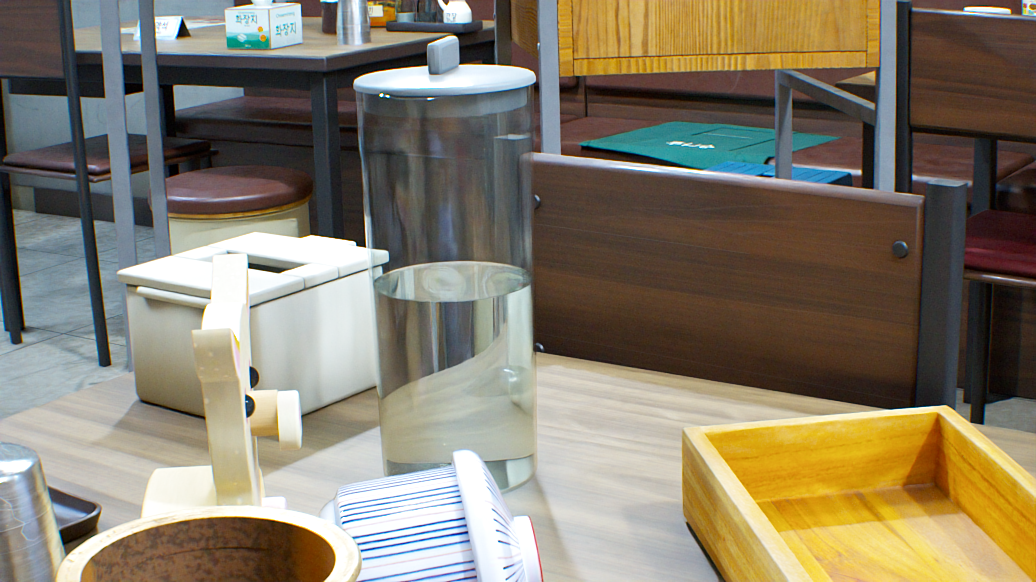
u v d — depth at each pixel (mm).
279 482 929
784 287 1089
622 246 1164
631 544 830
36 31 3473
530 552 676
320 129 3198
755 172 3118
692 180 1114
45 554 675
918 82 2406
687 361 1153
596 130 3805
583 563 809
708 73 3785
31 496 669
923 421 852
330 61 3116
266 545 635
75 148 3489
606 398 1058
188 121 4307
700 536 820
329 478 934
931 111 2405
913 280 1027
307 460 963
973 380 2894
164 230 2509
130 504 901
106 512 889
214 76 3341
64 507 884
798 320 1088
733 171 3133
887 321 1046
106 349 3635
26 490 666
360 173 4052
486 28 3536
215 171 3463
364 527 654
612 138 3680
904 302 1035
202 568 638
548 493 902
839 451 850
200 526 634
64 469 957
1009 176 3172
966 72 2353
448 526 653
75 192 5271
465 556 648
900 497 847
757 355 1115
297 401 772
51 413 1060
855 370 1070
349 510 661
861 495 852
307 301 1025
